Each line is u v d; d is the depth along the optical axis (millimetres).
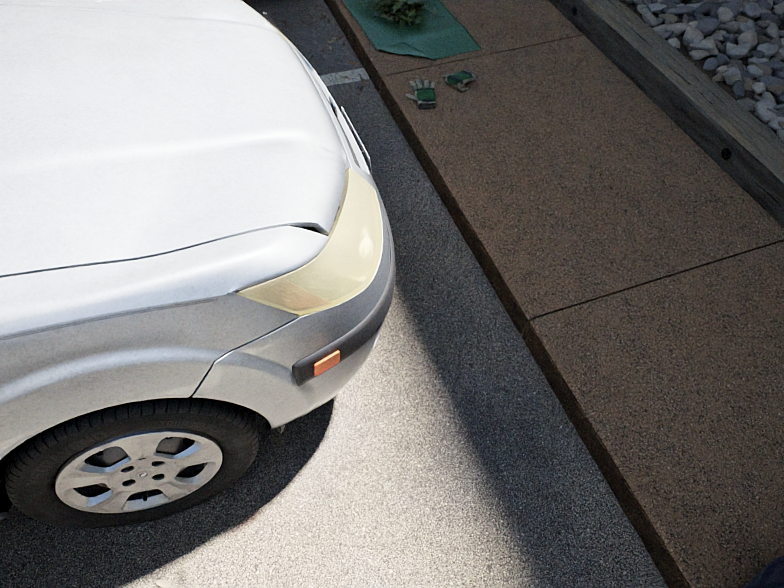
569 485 1803
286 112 1591
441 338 2119
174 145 1410
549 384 2009
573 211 2359
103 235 1214
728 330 2022
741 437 1791
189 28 1796
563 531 1723
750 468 1734
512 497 1781
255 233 1264
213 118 1499
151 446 1426
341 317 1418
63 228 1202
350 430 1909
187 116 1483
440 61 2988
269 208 1321
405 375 2029
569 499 1778
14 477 1339
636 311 2069
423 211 2496
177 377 1252
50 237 1184
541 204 2382
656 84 2746
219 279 1184
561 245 2251
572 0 3163
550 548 1695
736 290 2124
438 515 1749
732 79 2631
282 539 1709
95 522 1592
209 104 1534
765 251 2235
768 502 1675
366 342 1583
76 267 1169
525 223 2319
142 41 1679
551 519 1743
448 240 2399
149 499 1638
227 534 1717
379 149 2734
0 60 1486
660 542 1628
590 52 3038
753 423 1819
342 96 2976
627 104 2777
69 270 1153
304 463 1843
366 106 2928
